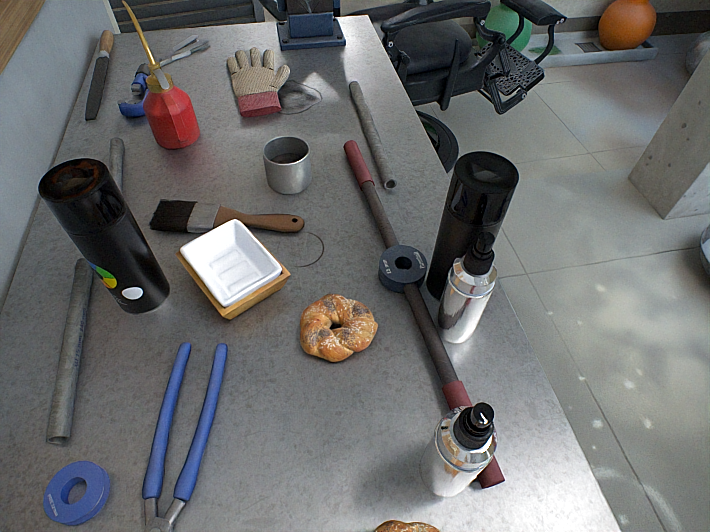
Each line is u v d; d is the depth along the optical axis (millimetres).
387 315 562
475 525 417
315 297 577
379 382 506
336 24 1050
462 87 1683
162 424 457
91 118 815
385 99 874
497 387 504
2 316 552
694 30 3002
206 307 565
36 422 470
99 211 427
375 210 651
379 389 500
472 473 357
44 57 776
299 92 884
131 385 498
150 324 548
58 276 592
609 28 2649
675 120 1741
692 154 1690
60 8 864
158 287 547
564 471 448
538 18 1816
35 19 761
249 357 523
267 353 526
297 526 414
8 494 426
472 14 1456
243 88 866
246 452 455
